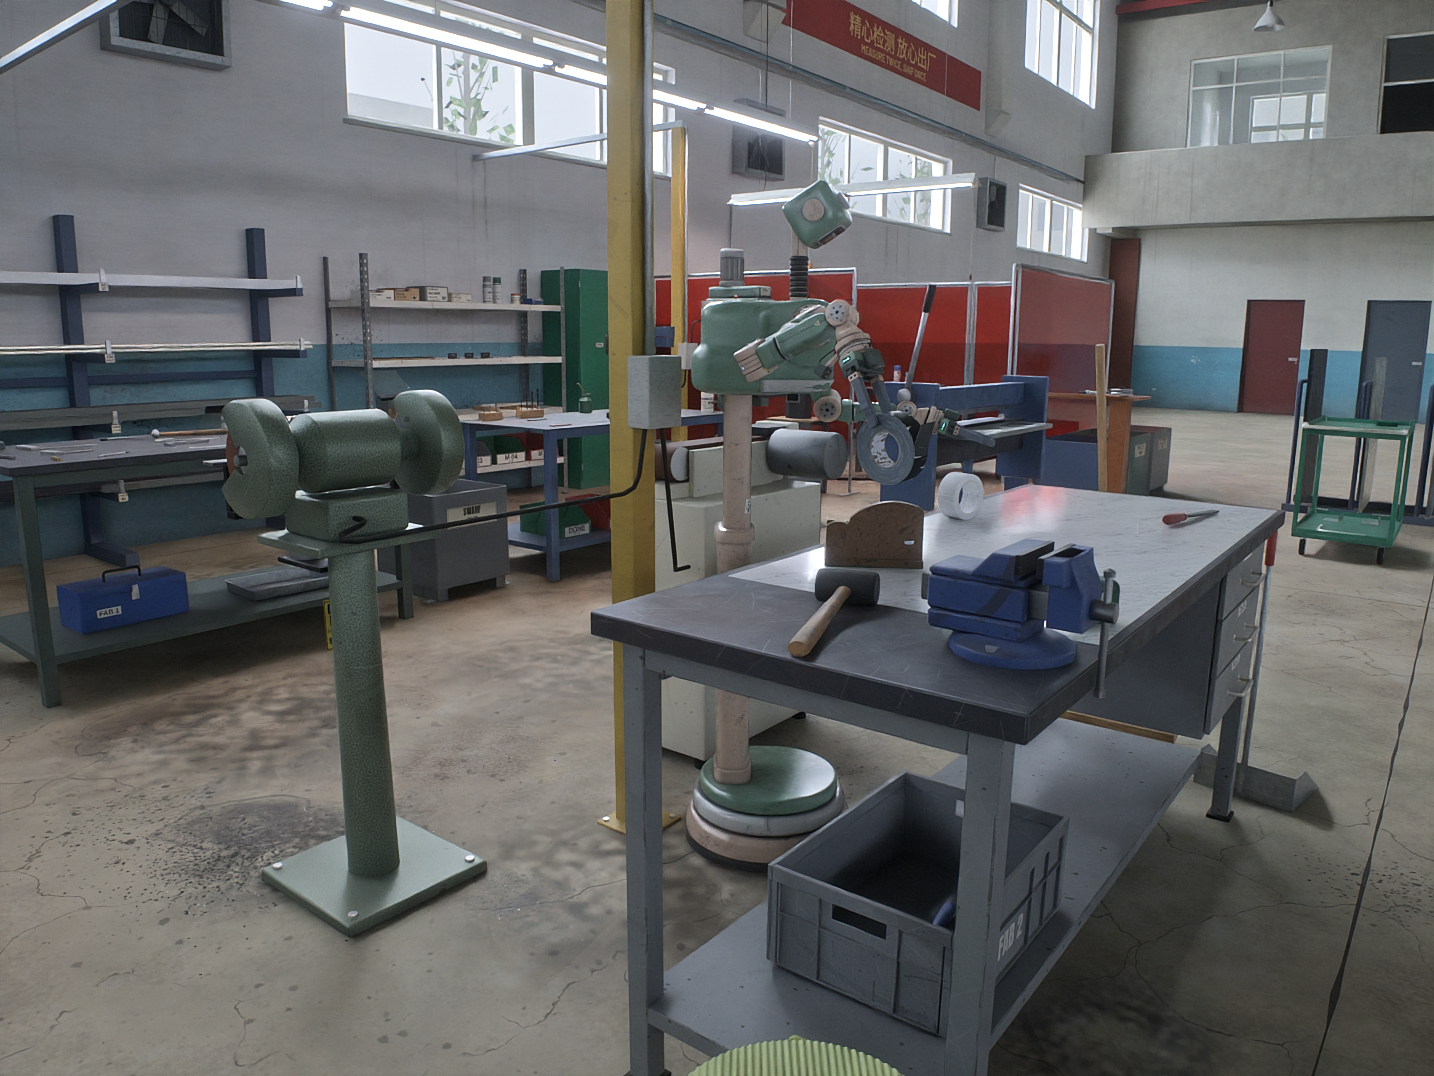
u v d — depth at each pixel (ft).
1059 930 6.156
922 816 6.889
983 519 7.716
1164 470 27.928
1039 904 6.088
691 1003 5.468
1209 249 60.523
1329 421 21.228
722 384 7.298
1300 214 52.908
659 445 9.722
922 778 6.844
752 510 9.786
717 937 6.093
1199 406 62.309
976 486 7.726
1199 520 7.755
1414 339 54.837
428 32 14.742
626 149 7.529
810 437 10.259
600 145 28.987
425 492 7.557
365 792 7.448
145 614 12.535
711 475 9.867
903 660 4.333
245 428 6.420
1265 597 8.780
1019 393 15.260
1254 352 60.132
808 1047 4.213
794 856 5.857
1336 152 51.370
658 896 5.385
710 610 5.105
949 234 46.263
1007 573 4.227
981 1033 4.183
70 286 17.788
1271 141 53.214
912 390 12.394
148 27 18.641
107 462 11.200
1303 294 57.734
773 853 7.787
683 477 9.656
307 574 14.952
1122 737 9.203
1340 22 54.257
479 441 24.968
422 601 15.868
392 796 7.645
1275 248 58.265
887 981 5.332
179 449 12.118
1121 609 5.159
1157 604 5.267
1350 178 51.172
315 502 6.861
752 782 8.170
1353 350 56.578
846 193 28.536
